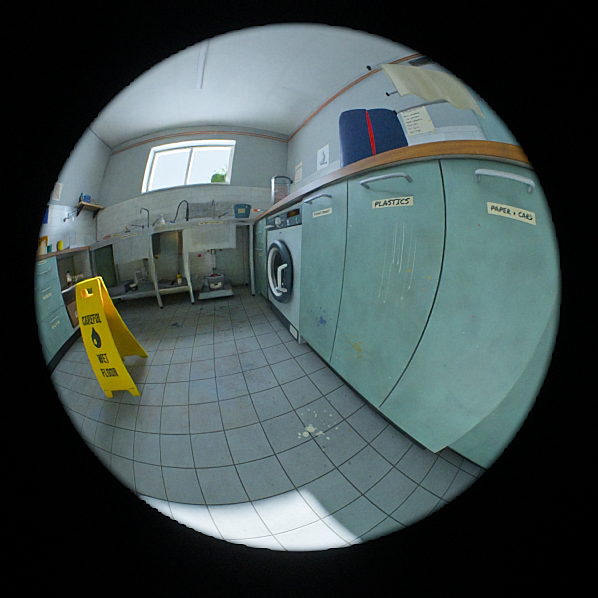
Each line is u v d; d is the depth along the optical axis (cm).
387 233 31.3
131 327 76.3
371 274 37.8
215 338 90.6
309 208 59.3
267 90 65.2
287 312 99.9
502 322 8.0
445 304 20.3
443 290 20.7
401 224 27.3
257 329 106.8
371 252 36.7
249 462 23.6
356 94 50.4
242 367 69.4
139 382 37.2
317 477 19.4
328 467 22.9
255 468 21.7
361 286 41.6
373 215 33.7
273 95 75.5
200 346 79.8
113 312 34.3
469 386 11.8
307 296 70.5
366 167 29.3
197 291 180.3
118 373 25.4
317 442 33.3
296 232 75.6
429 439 15.0
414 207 23.2
